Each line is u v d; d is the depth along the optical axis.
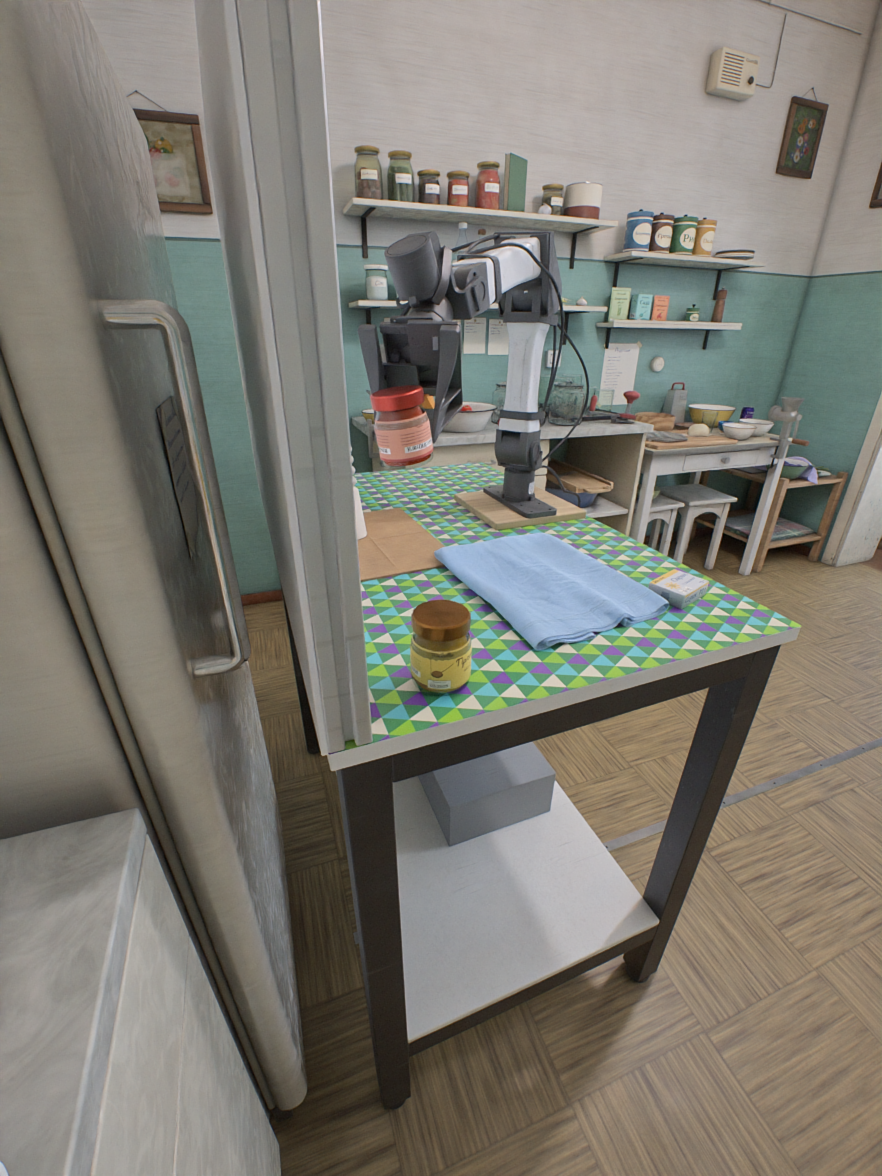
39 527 0.335
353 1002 0.983
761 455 2.414
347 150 1.824
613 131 2.094
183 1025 0.412
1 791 0.385
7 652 0.344
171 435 0.507
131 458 0.342
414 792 1.158
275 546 0.706
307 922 1.120
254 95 0.242
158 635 0.380
